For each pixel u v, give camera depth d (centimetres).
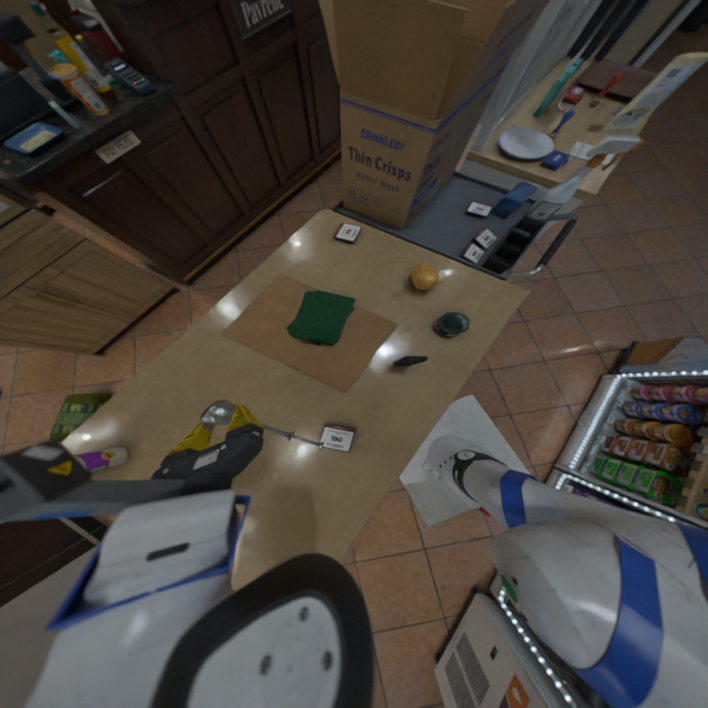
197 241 135.9
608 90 74.6
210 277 158.5
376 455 45.8
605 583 16.1
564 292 156.4
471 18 43.8
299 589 11.5
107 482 13.3
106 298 121.1
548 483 120.7
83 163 81.6
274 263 58.1
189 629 10.3
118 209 97.7
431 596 110.3
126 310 133.9
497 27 28.8
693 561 17.1
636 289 157.2
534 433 131.0
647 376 117.9
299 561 13.4
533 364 142.3
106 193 91.5
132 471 44.8
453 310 54.7
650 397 117.9
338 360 50.8
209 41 86.8
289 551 41.3
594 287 157.5
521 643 88.3
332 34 36.2
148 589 11.2
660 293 156.4
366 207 65.2
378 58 34.9
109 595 10.9
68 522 110.5
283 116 126.8
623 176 186.0
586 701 71.2
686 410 102.1
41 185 77.3
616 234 170.2
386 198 59.1
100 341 133.6
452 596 110.3
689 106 210.3
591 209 176.4
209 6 81.2
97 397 126.2
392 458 45.7
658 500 97.4
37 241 88.3
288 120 130.5
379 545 115.9
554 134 68.9
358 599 12.4
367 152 50.2
